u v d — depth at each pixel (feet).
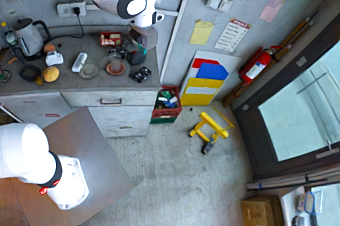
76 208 1.436
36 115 2.615
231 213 4.548
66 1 1.955
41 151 0.722
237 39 3.564
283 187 3.673
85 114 2.002
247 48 3.912
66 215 1.357
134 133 4.514
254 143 5.496
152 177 4.528
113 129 3.952
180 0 2.481
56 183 1.190
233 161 5.529
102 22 2.615
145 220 3.869
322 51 2.641
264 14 2.815
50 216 1.282
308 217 3.008
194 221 4.175
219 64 4.396
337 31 2.089
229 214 4.517
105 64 2.463
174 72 4.560
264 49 3.580
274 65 4.309
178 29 3.138
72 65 2.277
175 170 4.820
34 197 1.310
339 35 2.070
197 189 4.697
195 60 4.114
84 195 1.518
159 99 4.626
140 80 2.389
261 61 3.817
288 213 2.948
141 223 3.799
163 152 5.003
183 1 2.463
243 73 4.460
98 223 3.475
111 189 1.664
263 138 4.993
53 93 2.158
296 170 3.572
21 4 1.583
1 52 2.077
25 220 2.746
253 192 5.115
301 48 3.239
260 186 4.504
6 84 1.745
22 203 1.212
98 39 2.721
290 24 3.042
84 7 2.125
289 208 3.023
